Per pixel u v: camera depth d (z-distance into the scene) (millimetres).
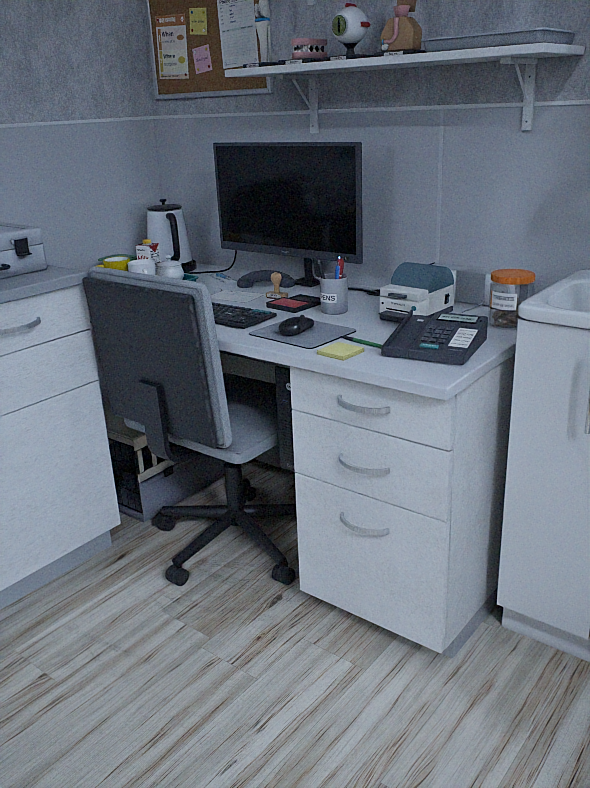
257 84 2242
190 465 2529
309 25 2079
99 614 1982
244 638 1868
